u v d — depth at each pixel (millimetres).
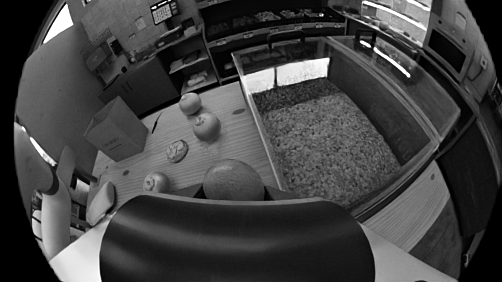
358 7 1583
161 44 1317
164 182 303
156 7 1120
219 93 546
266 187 108
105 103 1478
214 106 505
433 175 225
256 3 1643
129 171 396
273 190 100
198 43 1919
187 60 1667
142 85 1594
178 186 347
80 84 947
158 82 1668
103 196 287
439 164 823
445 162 700
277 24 1497
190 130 457
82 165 914
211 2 1276
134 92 1611
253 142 395
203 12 1558
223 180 80
